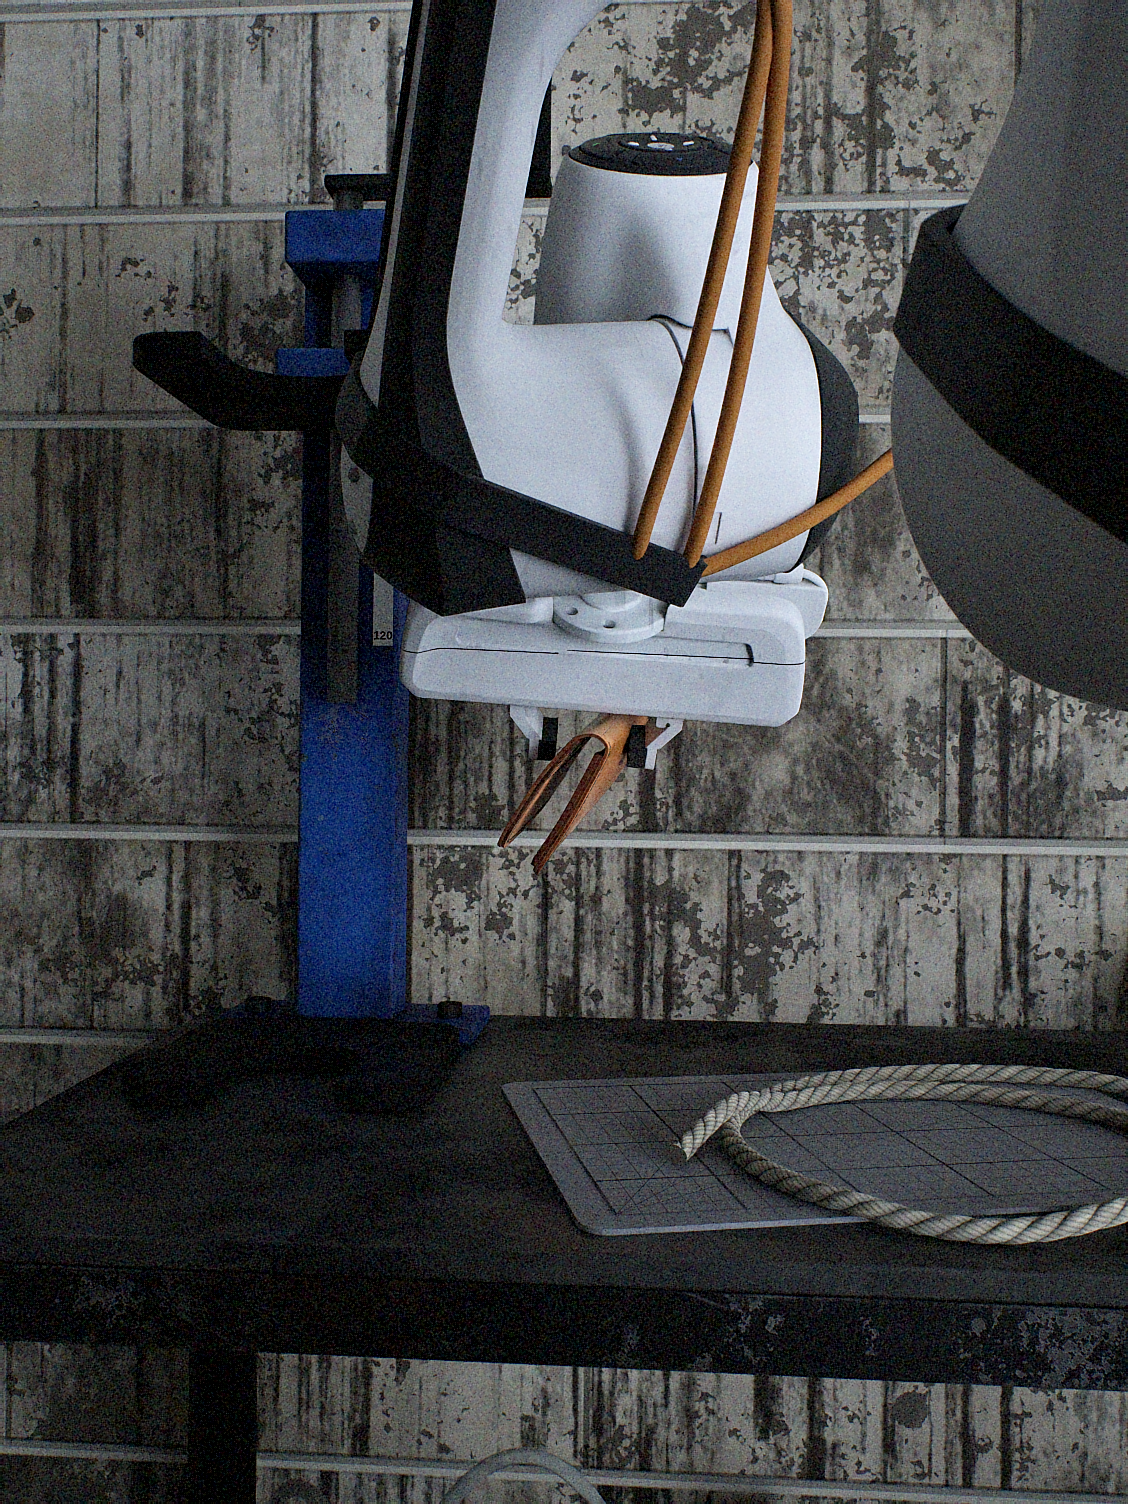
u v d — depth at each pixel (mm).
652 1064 758
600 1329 472
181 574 940
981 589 215
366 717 818
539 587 478
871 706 904
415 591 473
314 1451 929
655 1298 471
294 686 934
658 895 914
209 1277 482
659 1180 545
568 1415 916
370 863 818
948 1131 621
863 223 907
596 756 682
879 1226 502
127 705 943
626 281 502
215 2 941
